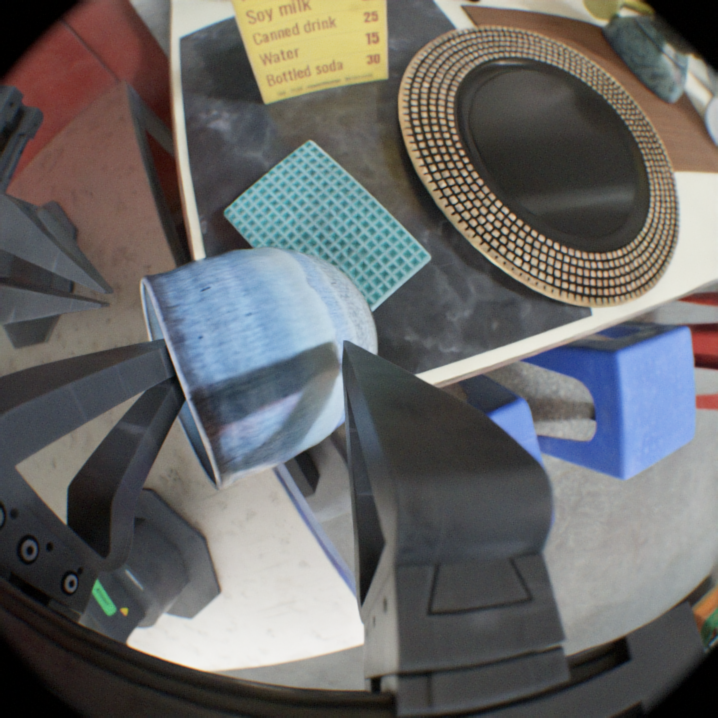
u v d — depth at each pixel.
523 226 0.209
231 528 0.323
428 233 0.220
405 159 0.218
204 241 0.219
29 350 0.313
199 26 0.210
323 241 0.198
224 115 0.215
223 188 0.218
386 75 0.210
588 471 0.967
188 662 0.334
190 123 0.214
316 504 0.739
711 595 0.865
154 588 0.251
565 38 0.208
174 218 0.709
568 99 0.208
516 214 0.210
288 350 0.096
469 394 0.616
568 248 0.210
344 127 0.216
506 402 0.508
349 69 0.199
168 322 0.080
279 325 0.095
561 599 0.991
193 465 0.320
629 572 0.993
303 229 0.198
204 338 0.084
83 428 0.318
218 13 0.209
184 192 0.219
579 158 0.212
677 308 0.945
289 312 0.098
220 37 0.209
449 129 0.206
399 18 0.210
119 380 0.062
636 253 0.207
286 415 0.099
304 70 0.192
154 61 0.329
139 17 0.229
